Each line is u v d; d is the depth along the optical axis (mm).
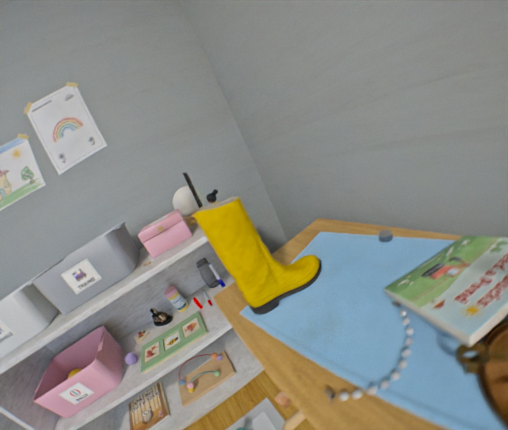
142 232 478
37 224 498
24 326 304
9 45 342
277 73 532
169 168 738
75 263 378
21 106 419
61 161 526
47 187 509
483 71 184
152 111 675
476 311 133
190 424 534
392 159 409
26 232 477
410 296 220
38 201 495
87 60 513
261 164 884
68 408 339
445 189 335
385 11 242
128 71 601
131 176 667
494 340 132
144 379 440
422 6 195
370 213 543
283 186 838
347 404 167
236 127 864
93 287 406
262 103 660
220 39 618
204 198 824
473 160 264
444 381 134
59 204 537
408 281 253
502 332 132
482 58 175
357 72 360
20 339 295
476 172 268
